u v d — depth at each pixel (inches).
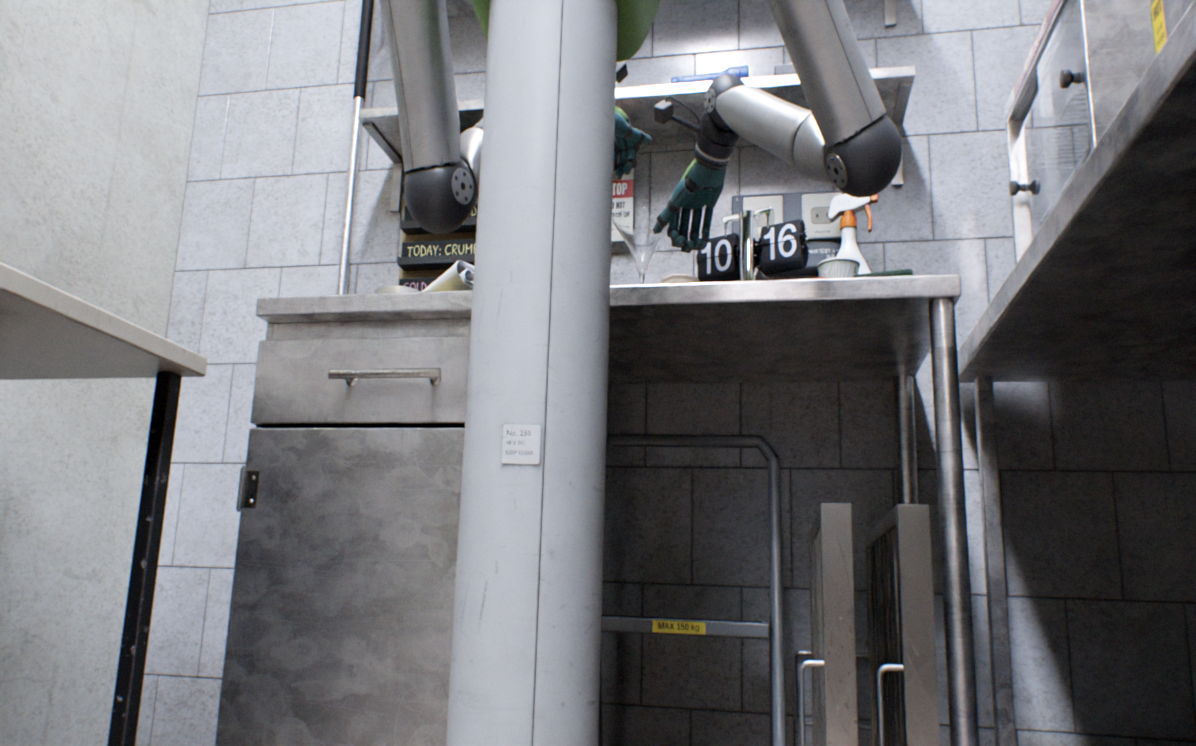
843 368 68.05
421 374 57.00
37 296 46.27
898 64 76.60
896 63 76.65
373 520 57.45
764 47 79.50
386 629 55.78
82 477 75.34
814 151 45.89
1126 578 64.99
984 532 64.87
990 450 65.51
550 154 35.70
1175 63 30.41
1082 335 56.76
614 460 74.46
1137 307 51.53
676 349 65.07
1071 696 64.14
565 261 34.97
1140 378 65.62
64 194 73.77
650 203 78.58
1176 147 34.57
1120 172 36.62
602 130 37.28
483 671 31.94
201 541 80.61
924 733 47.85
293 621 57.13
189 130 89.74
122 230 80.31
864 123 42.83
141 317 82.60
